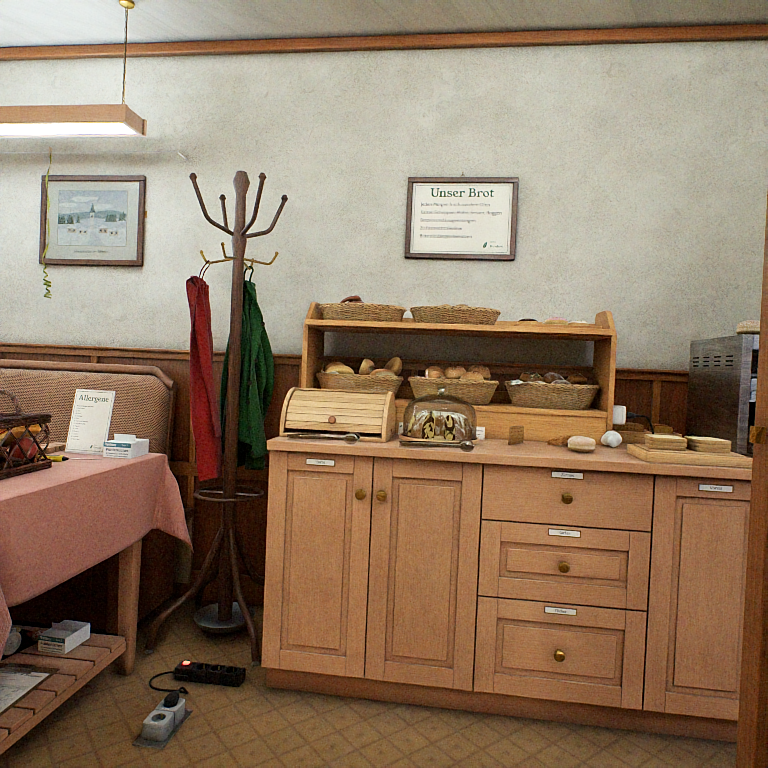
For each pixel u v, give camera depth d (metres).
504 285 2.444
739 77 2.314
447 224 2.466
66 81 2.689
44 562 1.458
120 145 2.659
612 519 1.726
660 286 2.363
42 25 2.504
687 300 2.351
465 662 1.789
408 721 1.786
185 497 2.635
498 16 2.302
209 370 2.283
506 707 1.838
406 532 1.810
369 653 1.827
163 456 2.027
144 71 2.639
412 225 2.485
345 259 2.531
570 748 1.690
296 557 1.857
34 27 2.522
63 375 2.551
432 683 1.803
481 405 2.177
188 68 2.612
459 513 1.792
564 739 1.731
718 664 1.696
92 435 1.975
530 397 2.166
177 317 2.634
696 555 1.700
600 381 2.215
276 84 2.560
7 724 1.472
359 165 2.517
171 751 1.603
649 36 2.323
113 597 2.099
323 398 1.993
